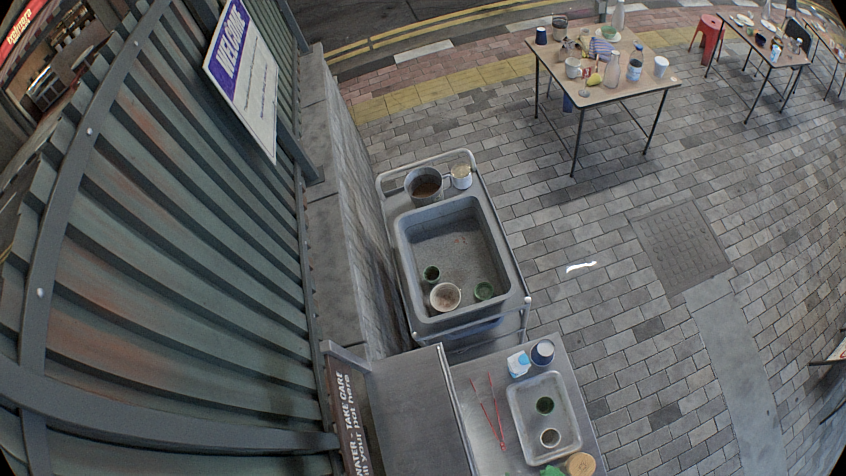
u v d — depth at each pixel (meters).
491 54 3.437
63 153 0.380
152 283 0.546
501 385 1.274
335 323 1.270
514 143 2.864
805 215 2.030
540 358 1.216
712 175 2.390
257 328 0.840
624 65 2.060
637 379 1.914
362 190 2.238
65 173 0.368
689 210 2.312
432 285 1.533
